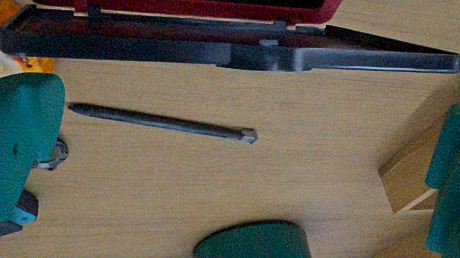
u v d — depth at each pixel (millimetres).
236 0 197
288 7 205
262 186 394
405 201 370
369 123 331
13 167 58
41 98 60
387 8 234
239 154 340
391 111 321
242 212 437
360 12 233
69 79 241
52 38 105
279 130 319
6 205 56
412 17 243
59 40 106
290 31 209
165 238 464
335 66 127
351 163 383
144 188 362
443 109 331
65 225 398
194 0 193
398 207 377
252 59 118
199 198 395
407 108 321
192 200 396
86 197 360
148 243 468
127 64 239
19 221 337
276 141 332
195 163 341
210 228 460
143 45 111
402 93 304
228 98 278
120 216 401
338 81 281
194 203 402
